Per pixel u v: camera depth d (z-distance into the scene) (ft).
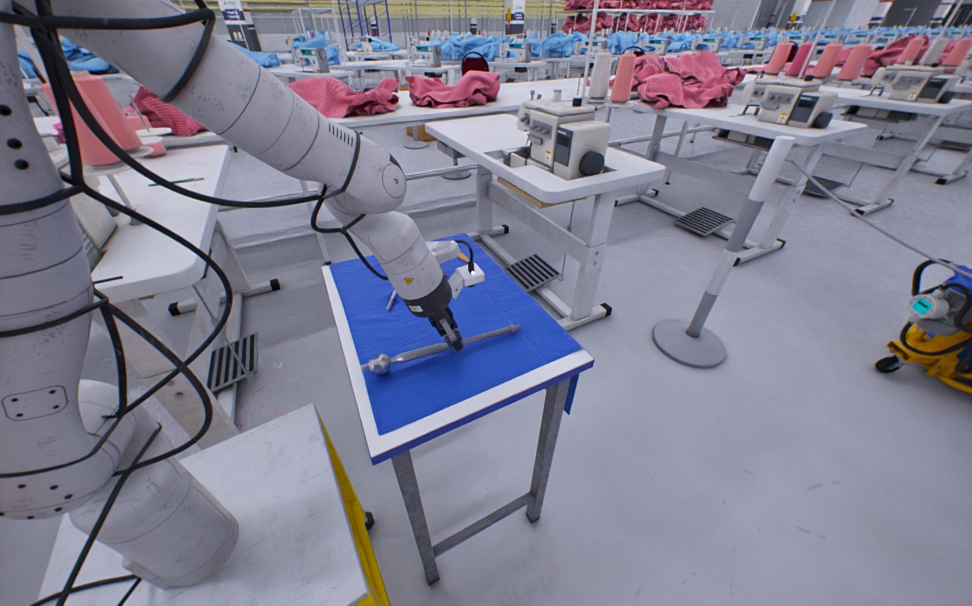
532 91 4.639
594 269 5.077
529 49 17.549
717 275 4.565
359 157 1.193
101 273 2.502
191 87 0.849
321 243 6.949
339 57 17.703
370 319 2.372
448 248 1.768
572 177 4.170
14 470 0.926
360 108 6.474
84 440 0.997
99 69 14.293
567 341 2.181
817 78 6.221
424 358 2.088
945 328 4.220
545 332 2.257
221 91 0.868
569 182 3.910
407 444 1.680
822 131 5.717
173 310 5.918
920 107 7.463
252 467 2.003
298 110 1.009
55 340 0.840
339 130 1.147
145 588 1.570
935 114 7.317
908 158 8.426
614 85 4.232
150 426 1.311
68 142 0.728
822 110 5.819
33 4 0.712
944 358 4.438
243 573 1.611
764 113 6.305
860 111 8.560
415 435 1.694
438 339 2.215
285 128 0.987
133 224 3.114
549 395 2.328
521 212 6.497
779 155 3.645
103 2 0.745
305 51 14.238
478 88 7.132
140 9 0.776
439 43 19.331
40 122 6.156
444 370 2.013
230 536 1.667
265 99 0.927
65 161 2.694
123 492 1.255
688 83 9.018
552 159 4.293
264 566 1.631
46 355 0.838
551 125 4.117
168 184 0.829
